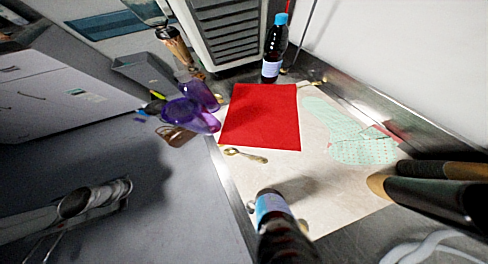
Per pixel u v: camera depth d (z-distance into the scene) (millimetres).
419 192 120
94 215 828
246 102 292
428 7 135
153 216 853
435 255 141
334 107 263
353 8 190
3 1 661
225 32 237
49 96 869
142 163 1073
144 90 1360
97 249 783
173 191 929
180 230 799
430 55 151
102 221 864
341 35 224
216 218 816
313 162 206
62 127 1195
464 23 123
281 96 293
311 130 238
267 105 281
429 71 158
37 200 980
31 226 646
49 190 1015
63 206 502
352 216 165
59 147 1244
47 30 736
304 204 176
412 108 185
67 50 783
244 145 233
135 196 933
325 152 213
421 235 151
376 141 203
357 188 181
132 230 821
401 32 161
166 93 1492
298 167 204
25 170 1135
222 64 316
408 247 142
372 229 158
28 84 756
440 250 138
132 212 877
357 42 209
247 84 329
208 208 851
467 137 159
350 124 236
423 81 167
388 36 173
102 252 773
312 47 290
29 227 640
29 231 643
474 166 124
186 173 993
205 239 764
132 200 920
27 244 829
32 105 888
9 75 684
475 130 151
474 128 151
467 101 145
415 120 185
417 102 183
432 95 167
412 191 126
